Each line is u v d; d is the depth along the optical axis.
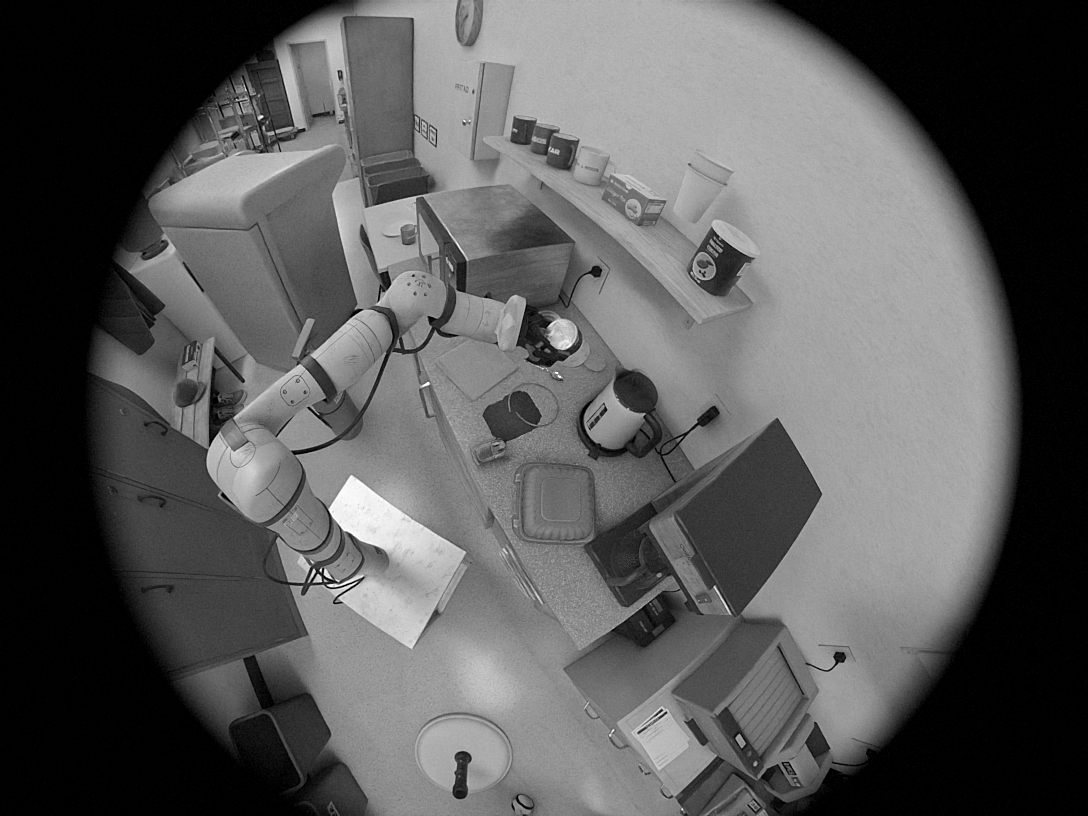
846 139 0.260
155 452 0.574
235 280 0.959
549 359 0.582
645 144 0.597
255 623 0.746
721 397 0.773
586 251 0.995
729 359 0.707
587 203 0.618
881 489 0.422
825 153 0.301
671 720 0.695
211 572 0.654
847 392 0.456
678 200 0.504
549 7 0.501
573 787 0.938
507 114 0.951
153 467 0.550
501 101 0.888
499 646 1.306
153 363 0.885
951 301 0.233
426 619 0.757
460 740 0.964
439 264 0.898
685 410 0.909
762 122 0.355
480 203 0.929
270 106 3.387
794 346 0.537
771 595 0.777
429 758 0.876
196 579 0.573
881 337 0.359
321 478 1.476
